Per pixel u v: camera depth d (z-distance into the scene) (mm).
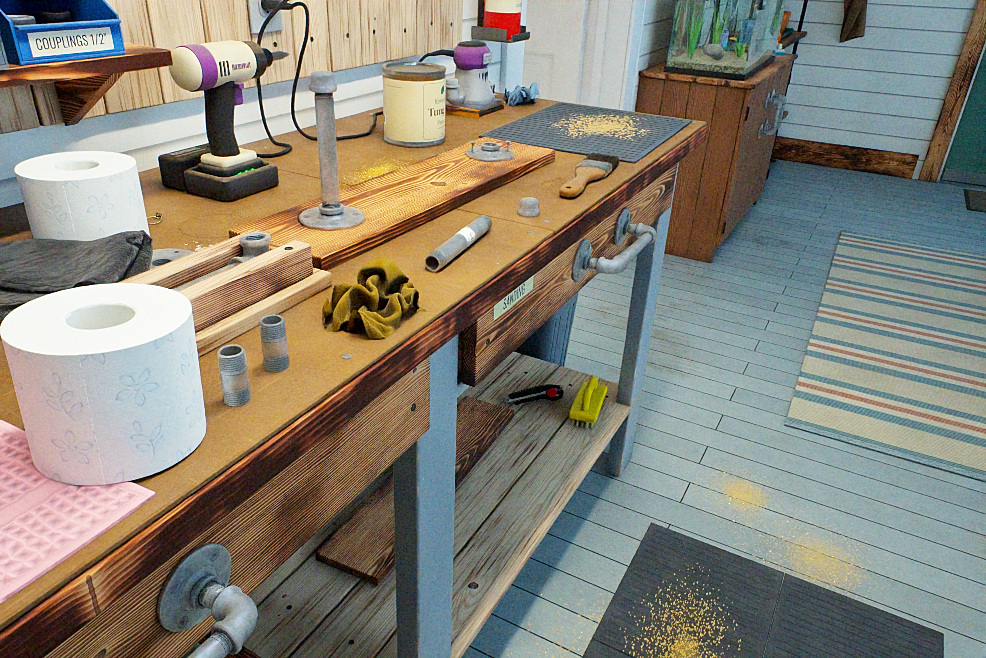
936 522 1823
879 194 4182
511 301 947
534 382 1893
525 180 1160
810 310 2837
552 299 1079
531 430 1711
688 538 1727
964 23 4086
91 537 459
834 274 3143
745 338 2617
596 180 1174
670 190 1524
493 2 1778
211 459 532
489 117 1539
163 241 883
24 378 470
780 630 1511
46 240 773
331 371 642
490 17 1797
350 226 892
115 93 1036
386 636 1203
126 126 1084
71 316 508
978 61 4122
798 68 4536
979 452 2075
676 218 3201
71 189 763
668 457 2000
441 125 1316
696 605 1556
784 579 1631
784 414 2206
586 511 1800
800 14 4422
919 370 2459
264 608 1242
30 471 510
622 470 1923
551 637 1477
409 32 1582
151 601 525
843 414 2211
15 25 767
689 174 3100
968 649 1502
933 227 3722
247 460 544
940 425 2182
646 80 3034
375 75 1550
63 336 476
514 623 1503
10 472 508
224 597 536
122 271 718
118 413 481
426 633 1037
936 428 2168
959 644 1511
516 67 2056
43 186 759
